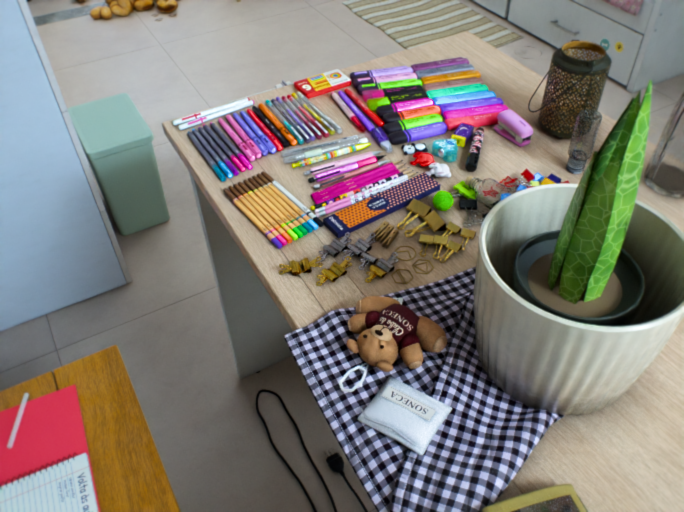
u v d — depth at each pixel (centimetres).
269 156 105.8
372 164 102.2
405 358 72.5
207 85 272.4
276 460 147.7
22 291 172.2
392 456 66.5
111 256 179.6
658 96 256.5
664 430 68.2
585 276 62.1
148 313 181.0
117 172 188.3
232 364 167.4
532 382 65.5
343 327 77.8
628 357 59.4
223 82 273.9
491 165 102.5
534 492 60.3
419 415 67.8
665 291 66.8
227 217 94.9
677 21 244.4
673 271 65.7
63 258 172.3
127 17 322.8
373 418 68.5
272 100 117.3
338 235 90.6
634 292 65.2
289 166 103.7
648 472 64.9
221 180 100.9
